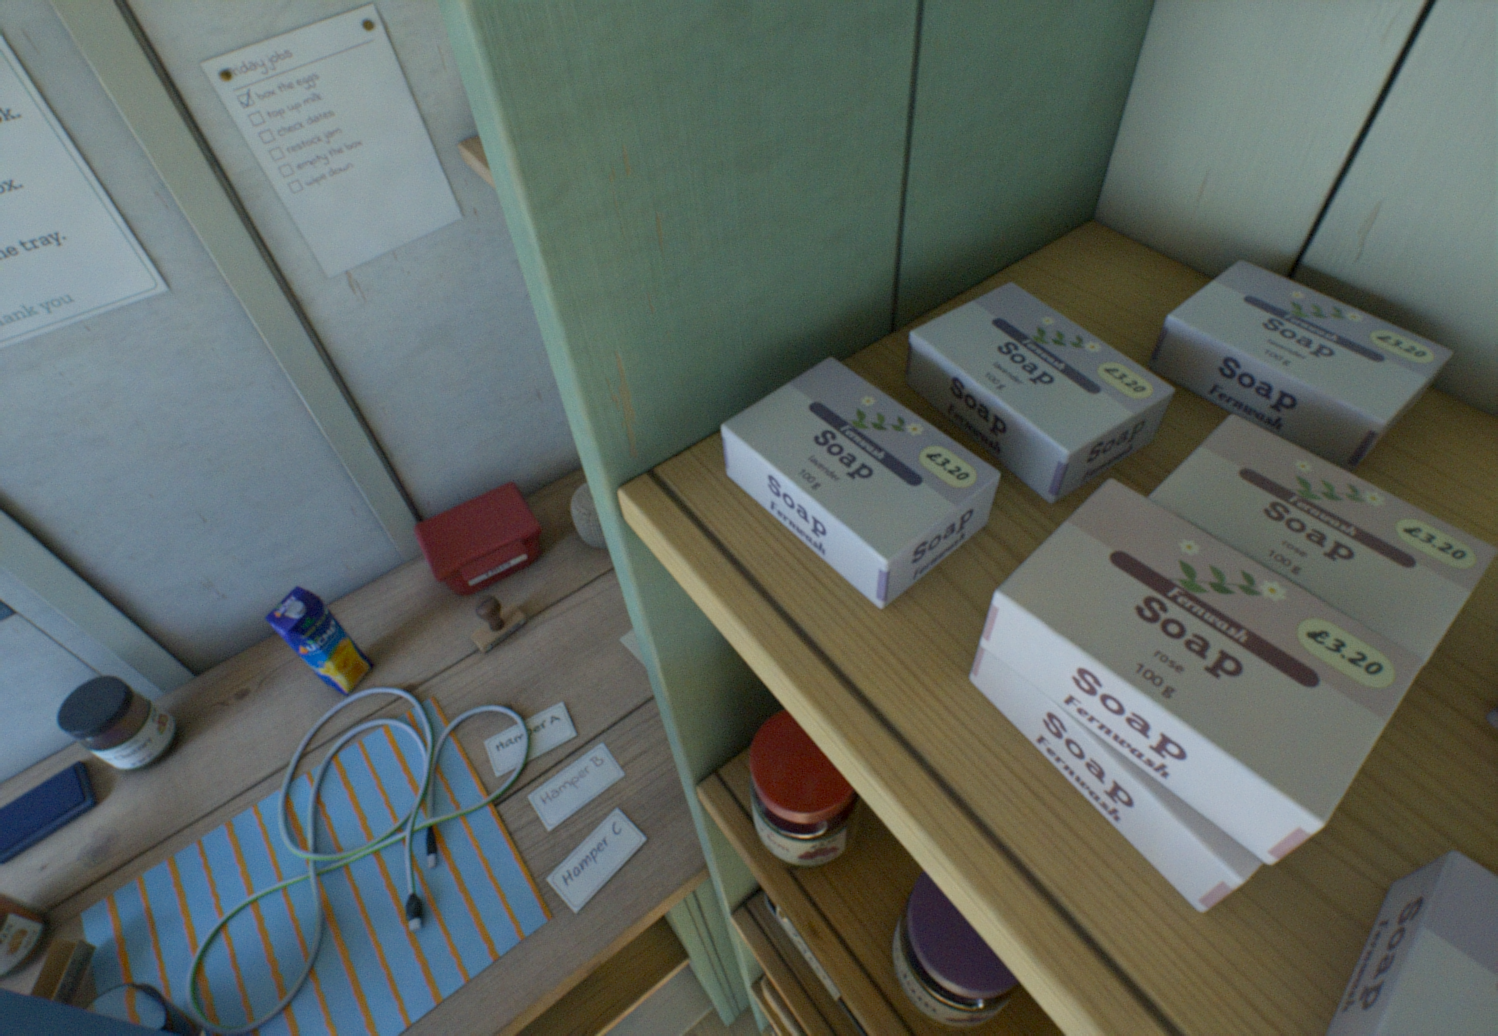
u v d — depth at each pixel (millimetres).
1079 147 408
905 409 322
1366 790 248
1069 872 237
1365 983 206
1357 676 208
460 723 948
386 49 739
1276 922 226
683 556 318
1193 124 387
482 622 1036
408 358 934
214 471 872
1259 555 269
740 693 541
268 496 928
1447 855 209
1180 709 204
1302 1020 211
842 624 294
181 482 857
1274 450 298
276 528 958
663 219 278
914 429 314
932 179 353
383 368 922
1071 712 234
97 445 786
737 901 829
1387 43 314
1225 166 385
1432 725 260
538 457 1146
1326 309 348
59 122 634
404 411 971
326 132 748
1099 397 321
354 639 1029
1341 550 269
